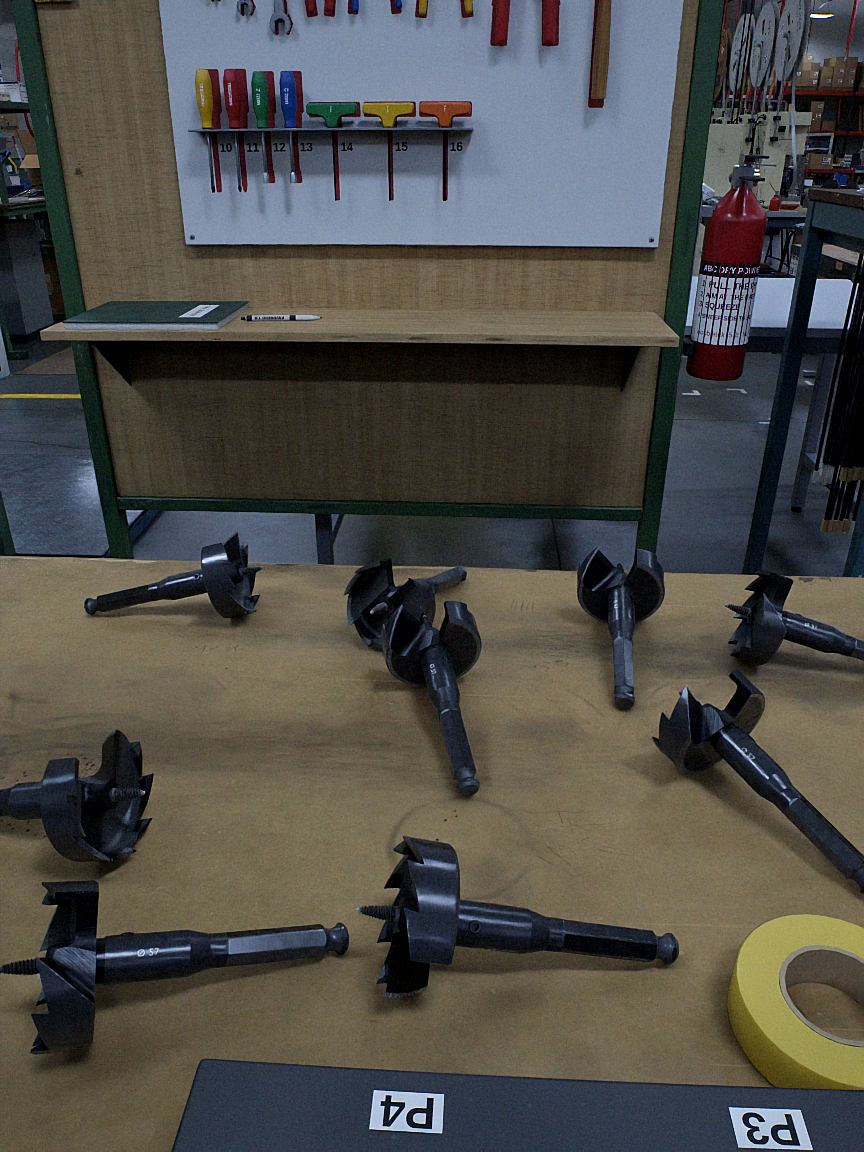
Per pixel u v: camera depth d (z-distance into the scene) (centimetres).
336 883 37.1
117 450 184.0
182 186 157.2
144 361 174.7
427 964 32.3
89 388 176.9
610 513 183.1
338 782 43.0
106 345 164.5
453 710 44.6
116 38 148.1
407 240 159.4
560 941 31.9
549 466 180.2
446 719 44.3
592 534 279.8
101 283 167.9
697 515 294.2
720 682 51.0
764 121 625.0
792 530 282.9
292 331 146.7
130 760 39.6
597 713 48.2
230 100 146.3
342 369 173.2
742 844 39.1
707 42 142.5
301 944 32.6
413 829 40.1
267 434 180.5
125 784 39.3
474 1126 22.9
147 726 47.1
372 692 50.1
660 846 39.0
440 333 145.2
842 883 37.0
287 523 287.8
